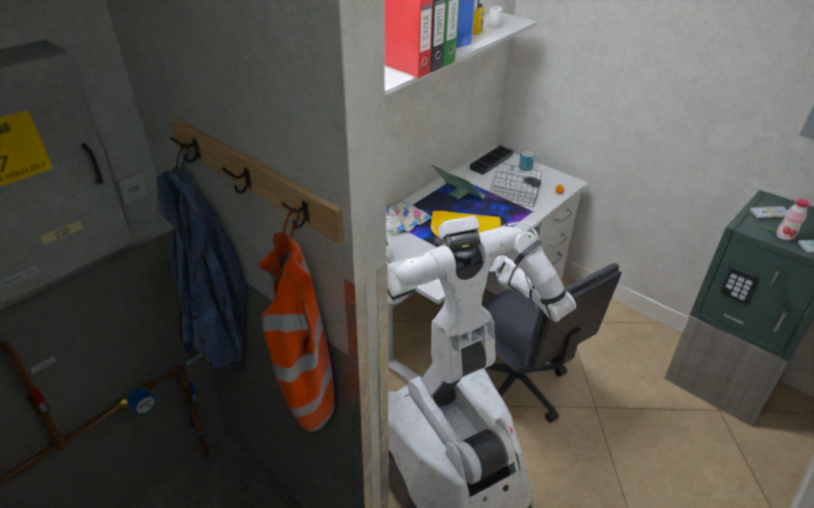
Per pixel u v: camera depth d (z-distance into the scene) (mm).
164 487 2797
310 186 1528
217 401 2866
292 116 1443
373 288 1673
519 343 2855
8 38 1664
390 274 2056
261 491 2779
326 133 1385
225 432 3007
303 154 1484
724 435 3050
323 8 1209
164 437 2708
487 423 2533
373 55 1297
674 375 3250
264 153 1602
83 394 2299
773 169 2873
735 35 2733
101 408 2387
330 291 1701
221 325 2070
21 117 1650
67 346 2165
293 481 2651
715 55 2817
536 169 3564
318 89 1333
